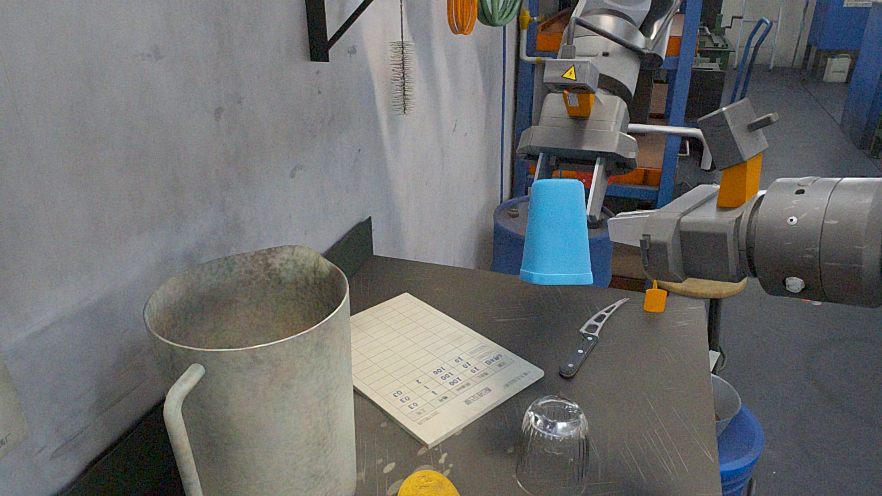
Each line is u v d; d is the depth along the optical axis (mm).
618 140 620
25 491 564
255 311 698
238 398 533
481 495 687
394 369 877
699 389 846
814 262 420
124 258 639
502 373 867
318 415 579
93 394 624
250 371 522
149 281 677
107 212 611
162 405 703
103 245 612
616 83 645
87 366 612
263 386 533
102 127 593
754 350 2339
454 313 1026
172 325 628
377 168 1223
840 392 2117
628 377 871
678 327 983
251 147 822
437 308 1041
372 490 694
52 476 590
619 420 793
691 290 1820
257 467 570
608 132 626
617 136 621
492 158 2151
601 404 820
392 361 894
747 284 2790
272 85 849
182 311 640
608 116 634
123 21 600
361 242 1162
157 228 678
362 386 844
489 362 890
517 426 784
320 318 690
